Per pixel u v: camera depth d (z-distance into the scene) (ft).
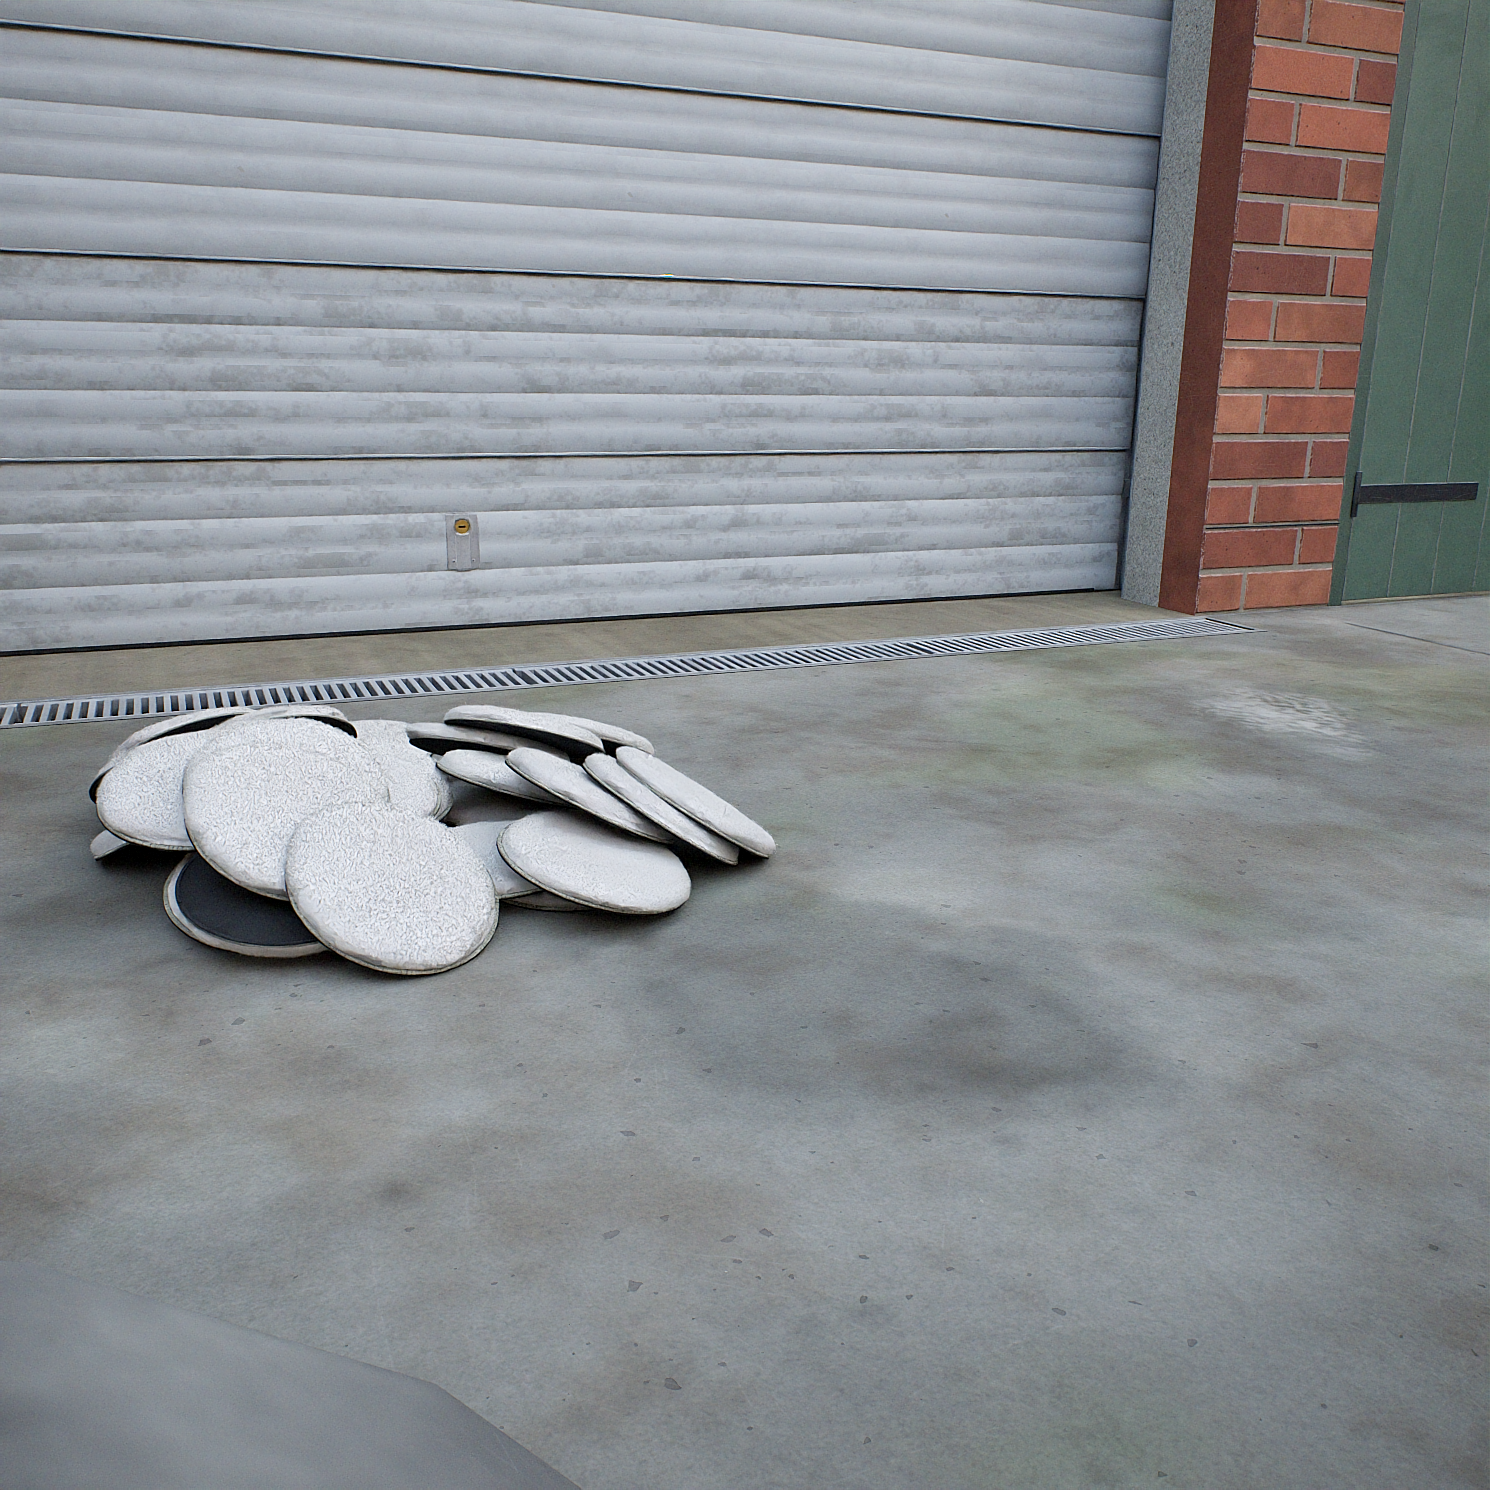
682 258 6.850
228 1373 0.398
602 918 3.314
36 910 3.315
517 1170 2.267
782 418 7.310
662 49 6.535
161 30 5.722
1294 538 7.793
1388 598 8.370
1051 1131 2.406
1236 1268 2.042
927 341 7.546
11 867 3.595
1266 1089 2.558
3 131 5.615
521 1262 2.033
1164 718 5.340
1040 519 8.155
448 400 6.606
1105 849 3.848
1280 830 4.031
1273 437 7.564
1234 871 3.690
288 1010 2.819
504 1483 0.441
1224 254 7.201
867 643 6.764
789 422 7.337
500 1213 2.151
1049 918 3.352
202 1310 1.920
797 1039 2.726
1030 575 8.223
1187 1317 1.934
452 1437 0.440
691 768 4.578
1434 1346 1.883
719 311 7.027
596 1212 2.156
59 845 3.764
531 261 6.568
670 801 3.466
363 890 3.009
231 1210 2.149
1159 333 7.717
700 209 6.828
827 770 4.577
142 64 5.744
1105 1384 1.803
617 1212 2.157
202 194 5.951
